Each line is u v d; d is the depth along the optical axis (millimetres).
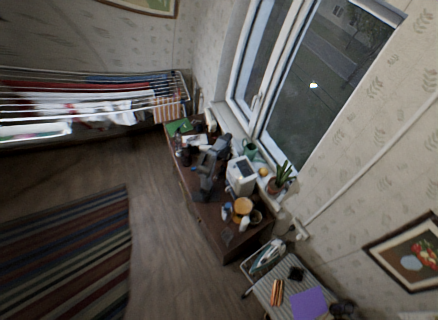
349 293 959
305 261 1152
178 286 1045
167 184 1488
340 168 770
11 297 919
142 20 1089
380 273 768
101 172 1254
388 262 713
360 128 675
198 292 1069
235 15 1092
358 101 658
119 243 1056
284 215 1140
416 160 577
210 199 1025
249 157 1210
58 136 862
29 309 908
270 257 893
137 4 1018
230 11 1061
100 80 1074
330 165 799
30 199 1096
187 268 1127
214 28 1246
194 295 1052
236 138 1342
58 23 935
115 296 951
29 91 927
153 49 1279
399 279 697
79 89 967
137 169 1390
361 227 772
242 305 1136
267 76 1089
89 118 966
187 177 1037
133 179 1321
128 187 1265
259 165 1282
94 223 1079
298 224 1026
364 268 823
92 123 995
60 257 988
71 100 941
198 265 1178
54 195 1120
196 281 1102
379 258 739
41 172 1176
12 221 1036
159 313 964
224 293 1136
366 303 891
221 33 1179
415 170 585
